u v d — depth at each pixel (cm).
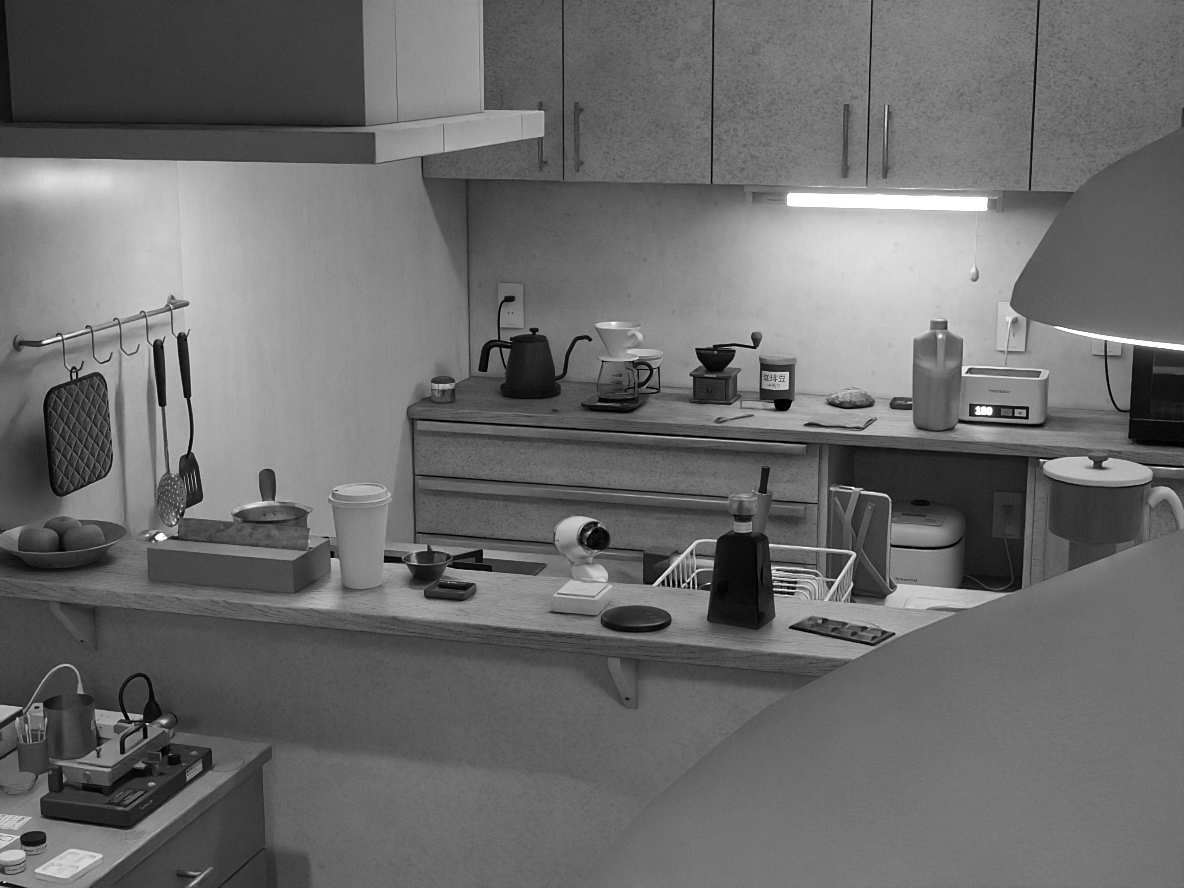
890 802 19.7
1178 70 416.2
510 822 277.7
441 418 472.4
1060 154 427.3
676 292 493.7
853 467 487.2
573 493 465.4
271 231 398.3
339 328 433.8
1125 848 17.2
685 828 22.2
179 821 252.2
